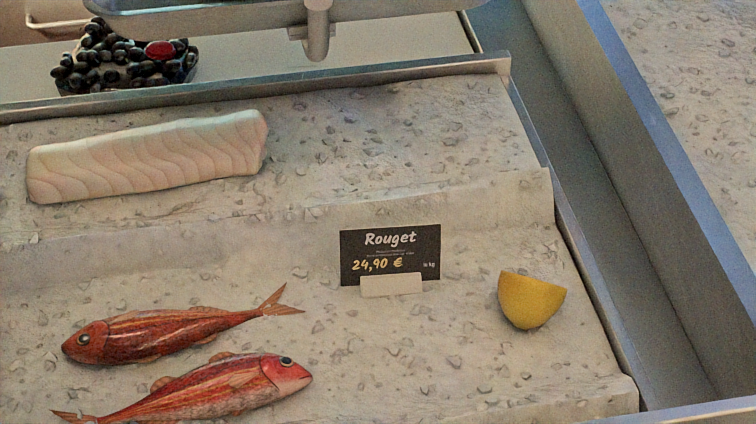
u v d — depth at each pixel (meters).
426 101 1.395
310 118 1.372
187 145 1.284
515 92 1.421
